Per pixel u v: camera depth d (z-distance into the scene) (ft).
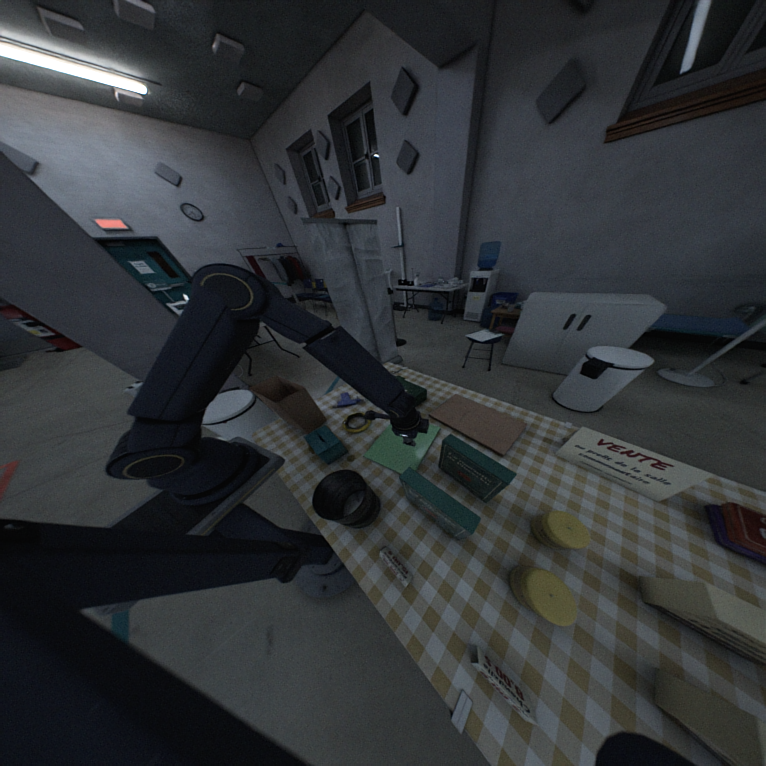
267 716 1.969
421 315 13.165
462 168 7.965
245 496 1.173
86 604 0.360
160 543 0.462
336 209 13.710
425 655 1.032
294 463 2.058
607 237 7.258
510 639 1.054
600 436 1.627
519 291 10.103
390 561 1.270
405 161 9.356
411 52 7.288
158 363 0.709
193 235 14.681
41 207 2.780
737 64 4.843
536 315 5.555
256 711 1.995
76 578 0.341
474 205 9.002
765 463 3.639
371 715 1.934
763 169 5.031
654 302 4.424
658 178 5.951
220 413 3.445
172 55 8.303
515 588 1.144
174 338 0.687
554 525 1.229
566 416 4.930
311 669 2.174
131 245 13.468
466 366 7.286
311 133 11.723
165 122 11.913
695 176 5.601
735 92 4.639
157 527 1.017
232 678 2.164
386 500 1.687
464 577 1.263
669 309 7.454
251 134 13.886
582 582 1.207
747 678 0.917
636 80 5.376
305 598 2.631
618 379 4.063
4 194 2.587
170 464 0.902
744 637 0.827
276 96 10.848
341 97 9.454
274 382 2.345
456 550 1.377
